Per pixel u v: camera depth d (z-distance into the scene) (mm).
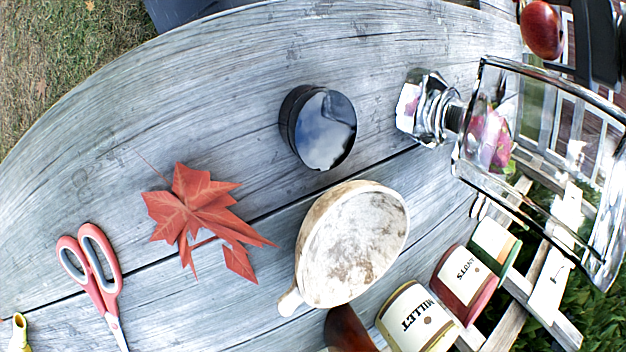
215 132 164
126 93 125
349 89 196
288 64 168
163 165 155
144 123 138
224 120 164
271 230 216
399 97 222
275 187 201
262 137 181
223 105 160
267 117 177
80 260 131
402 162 257
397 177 262
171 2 495
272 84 169
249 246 212
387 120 226
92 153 124
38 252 110
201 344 235
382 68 202
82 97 107
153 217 160
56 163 108
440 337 274
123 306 175
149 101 135
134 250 164
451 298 372
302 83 178
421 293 351
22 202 91
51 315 129
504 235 401
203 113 155
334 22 168
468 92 273
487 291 312
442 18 209
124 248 159
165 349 216
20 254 94
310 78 179
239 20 141
